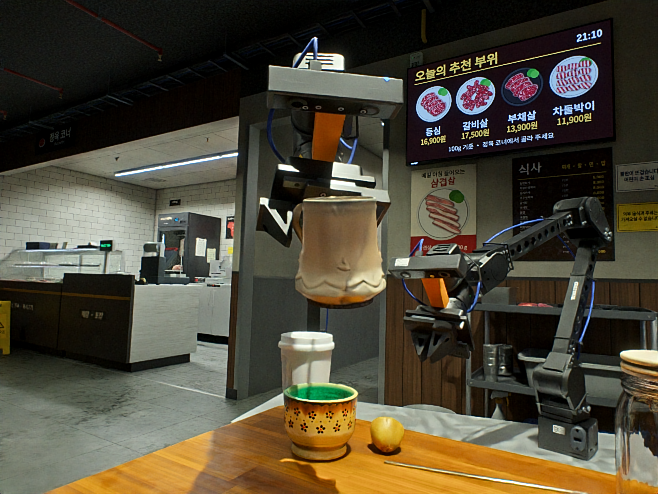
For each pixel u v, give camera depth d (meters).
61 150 5.071
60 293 4.805
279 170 0.424
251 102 3.514
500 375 2.164
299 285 0.378
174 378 3.972
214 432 0.624
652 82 2.103
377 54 2.930
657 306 2.019
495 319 2.388
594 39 2.198
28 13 3.077
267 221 0.435
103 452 2.276
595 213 0.984
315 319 1.072
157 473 0.489
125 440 2.450
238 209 3.487
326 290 0.359
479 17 2.582
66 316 4.705
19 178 6.239
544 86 2.303
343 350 4.754
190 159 5.986
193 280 6.689
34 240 6.393
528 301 2.309
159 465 0.510
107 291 4.343
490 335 2.395
